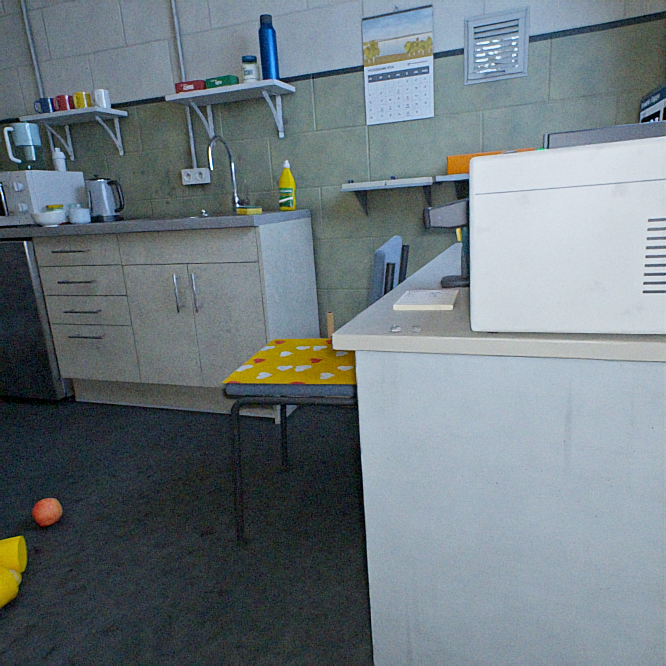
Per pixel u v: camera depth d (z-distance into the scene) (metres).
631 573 0.785
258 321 2.243
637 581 0.785
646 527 0.761
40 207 2.697
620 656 0.823
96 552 1.554
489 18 2.147
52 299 2.616
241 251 2.187
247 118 2.615
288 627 1.230
